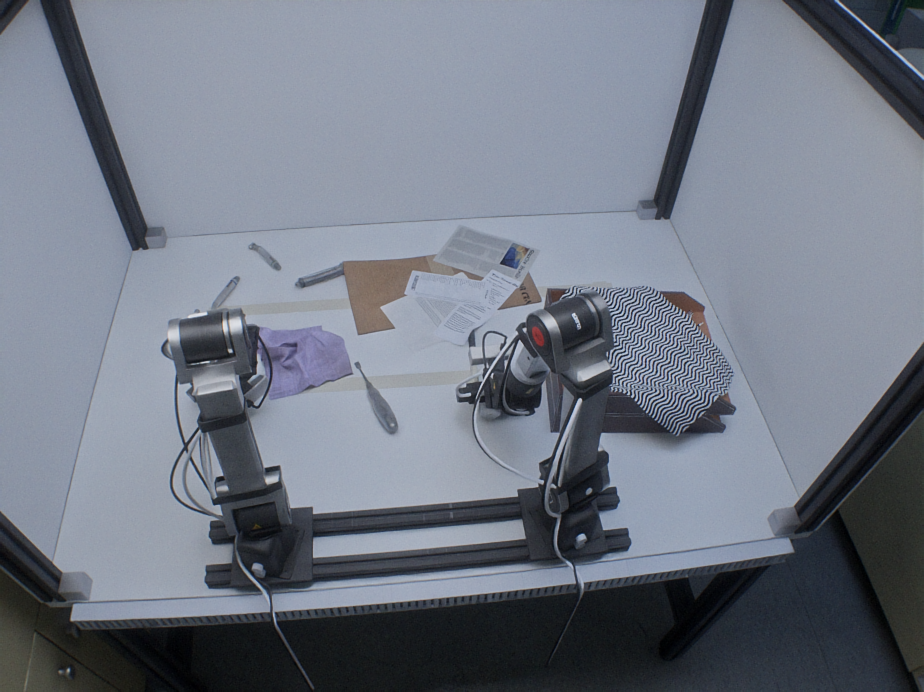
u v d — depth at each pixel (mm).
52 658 1168
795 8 1023
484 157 1559
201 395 828
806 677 1737
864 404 1008
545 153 1568
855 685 1717
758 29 1209
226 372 842
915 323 885
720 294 1471
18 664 1050
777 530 1139
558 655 1784
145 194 1520
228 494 949
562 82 1434
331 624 1824
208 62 1307
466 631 1823
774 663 1765
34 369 1087
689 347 1314
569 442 901
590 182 1645
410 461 1240
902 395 869
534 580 1102
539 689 1725
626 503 1193
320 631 1810
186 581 1077
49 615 1183
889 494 1714
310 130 1454
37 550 970
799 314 1174
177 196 1537
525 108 1473
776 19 1146
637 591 1904
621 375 1272
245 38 1280
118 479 1193
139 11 1208
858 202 987
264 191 1558
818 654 1777
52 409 1141
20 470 1014
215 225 1613
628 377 1270
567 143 1554
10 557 907
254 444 909
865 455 958
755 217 1298
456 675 1745
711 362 1308
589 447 958
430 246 1618
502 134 1518
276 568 1030
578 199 1681
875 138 932
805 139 1107
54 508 1114
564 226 1679
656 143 1577
